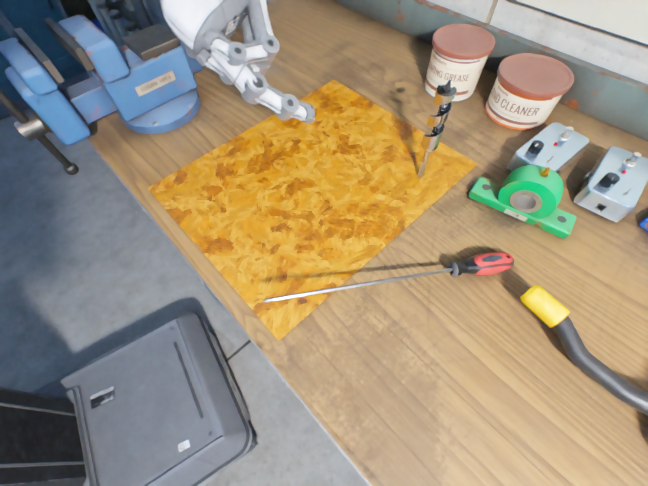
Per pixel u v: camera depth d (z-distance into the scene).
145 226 1.591
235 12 0.295
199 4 0.274
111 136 0.608
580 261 0.443
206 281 0.445
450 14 0.670
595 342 0.387
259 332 0.405
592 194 0.463
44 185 1.755
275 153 0.569
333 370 0.379
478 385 0.366
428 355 0.384
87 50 0.468
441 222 0.484
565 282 0.428
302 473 1.052
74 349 1.286
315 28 0.796
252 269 0.450
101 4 1.551
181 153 0.578
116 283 1.433
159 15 1.832
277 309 0.418
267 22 0.308
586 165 0.534
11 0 1.785
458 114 0.611
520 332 0.395
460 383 0.367
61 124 0.511
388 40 0.757
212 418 0.908
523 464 0.327
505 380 0.368
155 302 1.380
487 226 0.477
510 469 0.325
